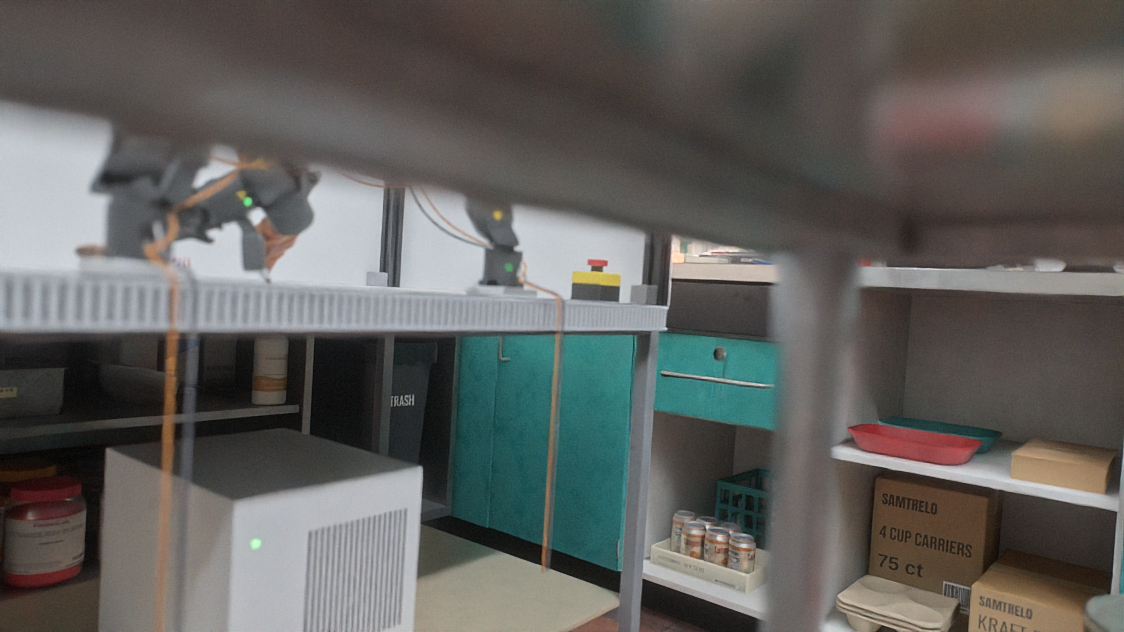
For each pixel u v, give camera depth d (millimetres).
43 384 1576
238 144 247
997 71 198
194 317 685
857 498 1860
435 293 1001
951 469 1526
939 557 1800
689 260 1884
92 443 2142
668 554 1987
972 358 2007
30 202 1352
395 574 1177
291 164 263
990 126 254
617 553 1983
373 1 176
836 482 1737
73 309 640
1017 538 1935
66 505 1645
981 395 1992
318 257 1822
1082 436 1851
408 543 1193
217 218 965
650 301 1432
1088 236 467
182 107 192
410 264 1950
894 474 1930
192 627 1023
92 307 654
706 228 416
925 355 2081
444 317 975
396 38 186
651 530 2082
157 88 173
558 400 1124
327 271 1844
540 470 2165
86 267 734
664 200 311
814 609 499
